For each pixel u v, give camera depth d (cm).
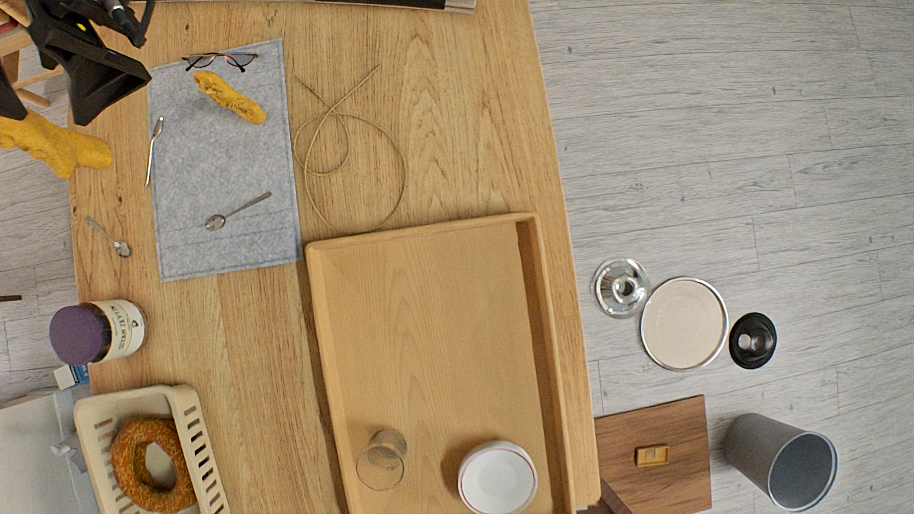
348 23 65.7
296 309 64.9
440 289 64.3
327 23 65.7
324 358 60.2
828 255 139.9
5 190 140.6
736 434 132.6
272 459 64.4
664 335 139.5
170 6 65.8
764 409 139.0
